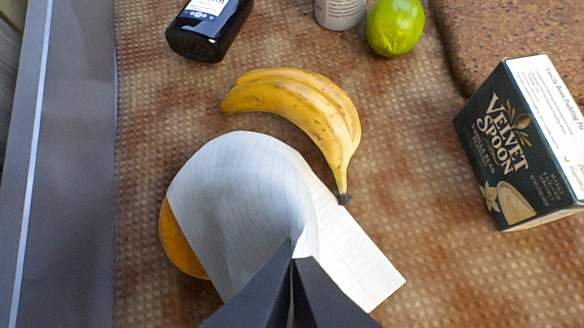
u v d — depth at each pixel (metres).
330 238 0.287
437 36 0.365
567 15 0.334
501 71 0.243
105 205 0.305
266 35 0.387
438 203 0.293
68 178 0.263
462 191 0.295
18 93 0.256
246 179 0.179
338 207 0.298
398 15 0.312
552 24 0.331
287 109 0.285
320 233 0.287
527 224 0.250
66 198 0.256
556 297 0.257
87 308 0.251
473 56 0.325
